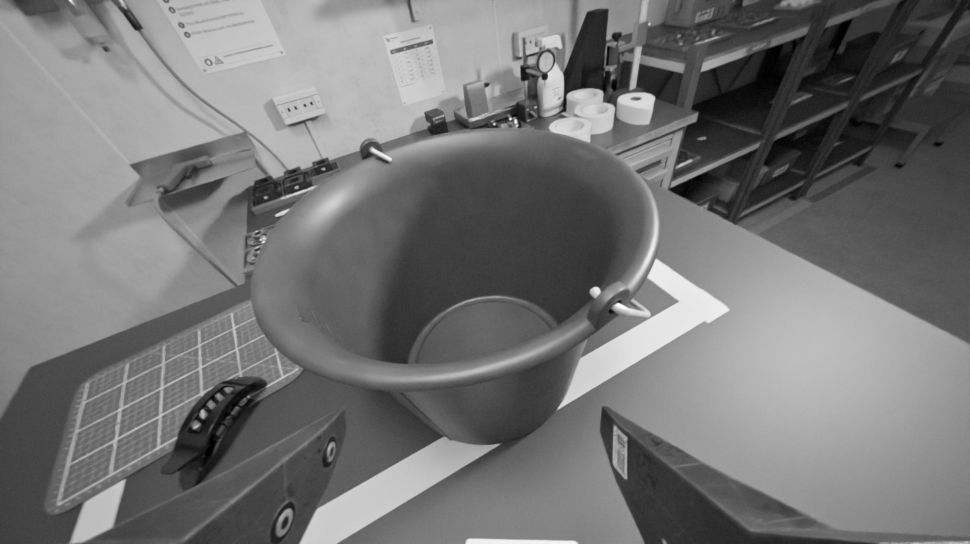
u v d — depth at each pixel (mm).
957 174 1962
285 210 928
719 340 429
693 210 614
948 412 342
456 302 524
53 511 386
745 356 410
